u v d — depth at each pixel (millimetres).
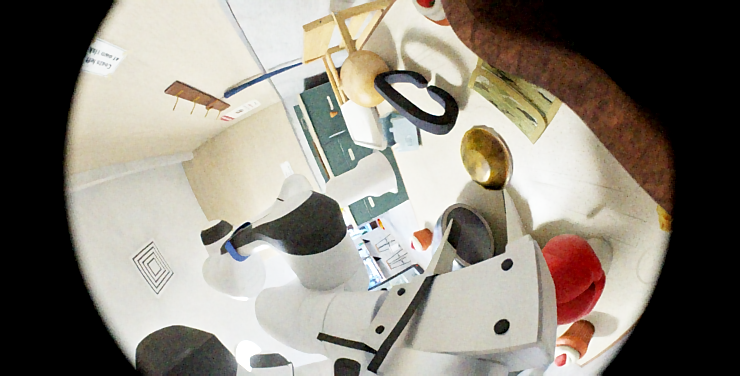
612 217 75
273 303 166
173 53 357
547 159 154
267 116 1986
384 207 2034
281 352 1616
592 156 95
